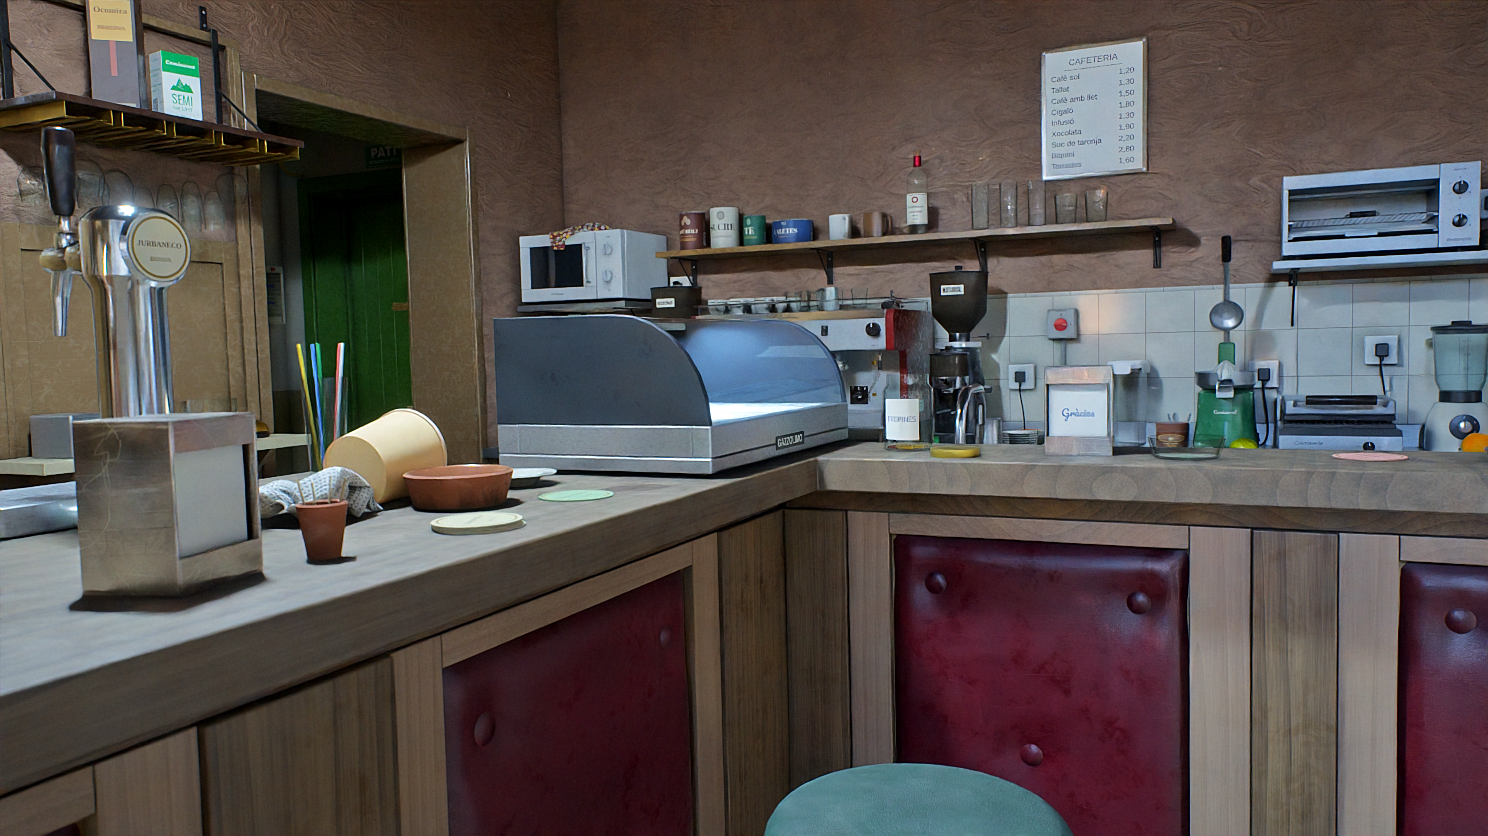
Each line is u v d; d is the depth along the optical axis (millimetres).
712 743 1685
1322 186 3154
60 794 765
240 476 931
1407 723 1546
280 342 5286
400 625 905
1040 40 3732
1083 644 1716
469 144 4011
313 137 5153
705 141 4293
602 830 1399
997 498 1765
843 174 4062
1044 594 1736
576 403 1589
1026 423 3826
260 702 917
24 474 2437
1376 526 1542
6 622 785
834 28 4038
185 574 855
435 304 4119
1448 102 3256
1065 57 3686
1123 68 3611
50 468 2419
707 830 1671
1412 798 1546
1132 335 3663
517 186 4298
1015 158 3794
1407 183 3122
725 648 1708
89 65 2725
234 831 885
